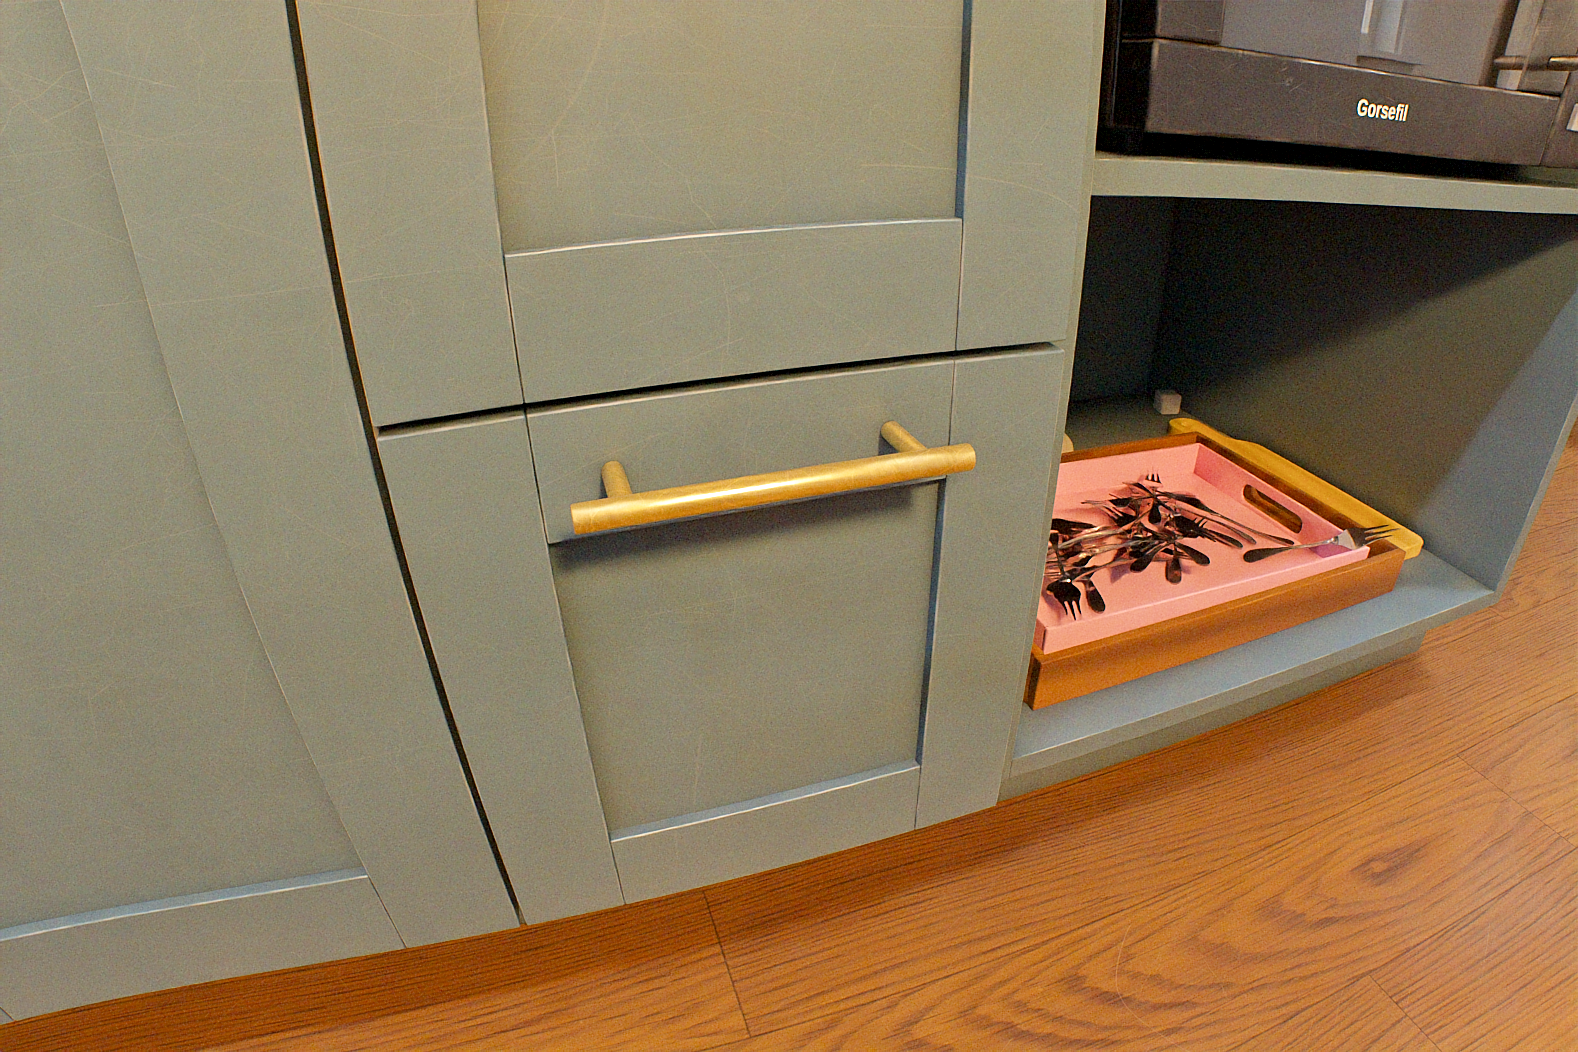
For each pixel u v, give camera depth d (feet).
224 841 1.242
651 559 1.261
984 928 1.877
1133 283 3.590
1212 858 2.013
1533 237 2.041
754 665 1.418
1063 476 2.854
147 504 0.969
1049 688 1.957
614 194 1.001
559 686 1.282
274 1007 1.628
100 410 0.897
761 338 1.127
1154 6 1.183
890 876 2.024
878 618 1.457
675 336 1.088
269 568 1.043
